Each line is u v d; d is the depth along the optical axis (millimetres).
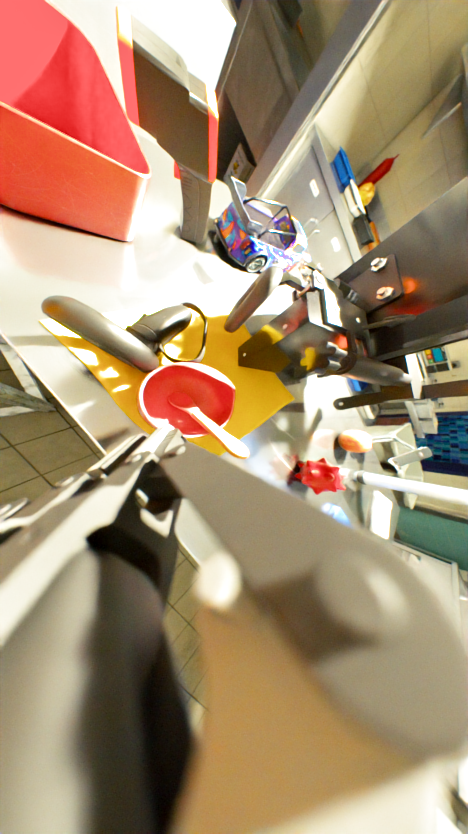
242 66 985
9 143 137
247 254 345
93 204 189
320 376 439
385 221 1323
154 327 194
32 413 767
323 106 873
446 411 1691
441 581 1304
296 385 436
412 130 1084
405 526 2751
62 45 166
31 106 191
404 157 1147
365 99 901
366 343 235
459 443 3403
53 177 162
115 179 173
